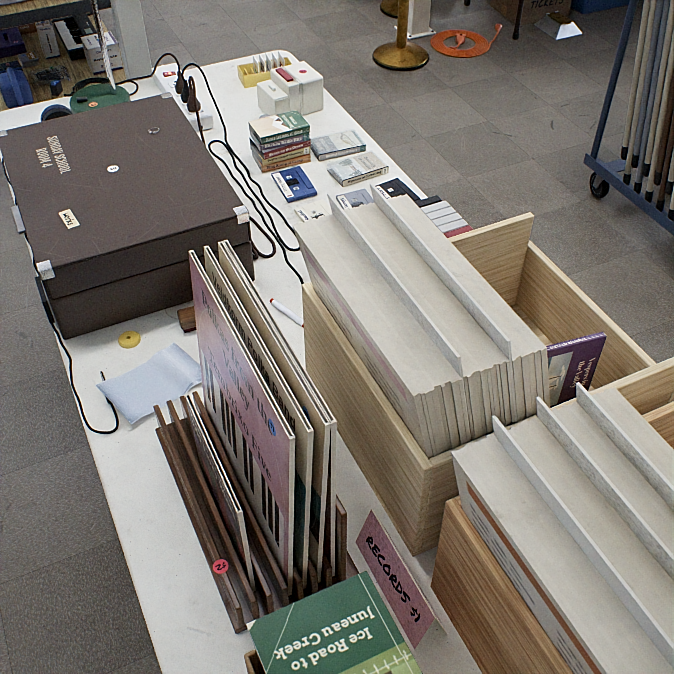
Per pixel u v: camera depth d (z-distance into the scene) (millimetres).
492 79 3438
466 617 905
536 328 1300
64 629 1710
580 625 632
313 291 1087
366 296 905
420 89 3376
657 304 2430
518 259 1261
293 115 1638
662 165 2468
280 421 769
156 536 1045
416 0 3616
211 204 1292
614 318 2387
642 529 667
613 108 3264
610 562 670
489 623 844
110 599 1759
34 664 1656
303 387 800
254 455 924
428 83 3413
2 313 2410
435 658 930
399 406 905
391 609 973
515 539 686
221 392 1004
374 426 996
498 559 794
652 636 615
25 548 1848
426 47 3655
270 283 1397
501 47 3655
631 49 3643
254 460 932
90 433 1165
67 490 1962
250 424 897
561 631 684
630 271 2539
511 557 729
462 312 888
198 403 1125
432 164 2972
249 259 1346
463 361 833
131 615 1733
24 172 1360
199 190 1320
